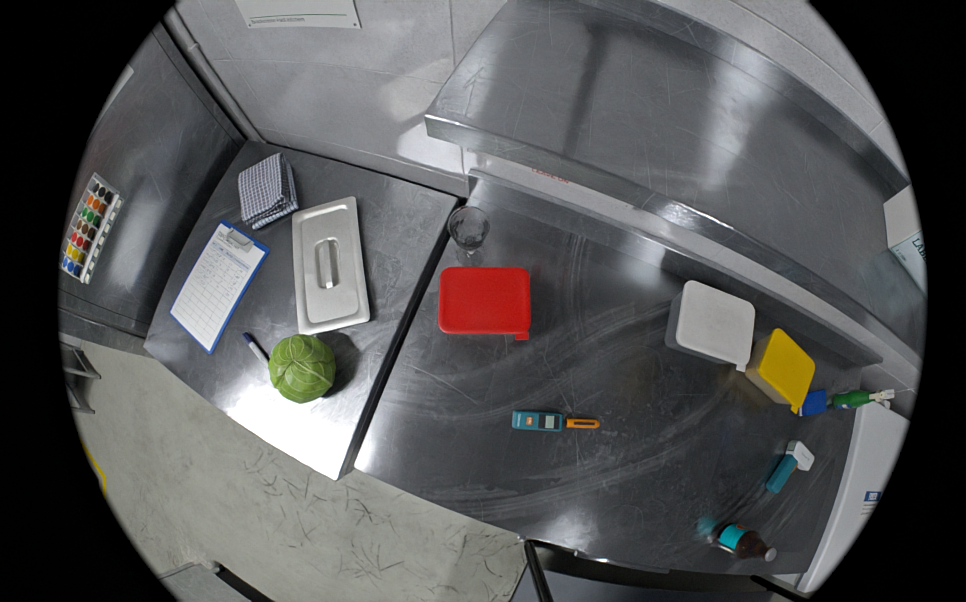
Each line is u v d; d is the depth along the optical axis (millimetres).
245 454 1495
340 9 447
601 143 280
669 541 682
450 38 472
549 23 324
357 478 1497
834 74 248
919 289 259
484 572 1395
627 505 708
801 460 683
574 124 284
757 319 823
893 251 266
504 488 718
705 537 680
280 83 685
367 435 741
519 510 706
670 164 277
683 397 772
